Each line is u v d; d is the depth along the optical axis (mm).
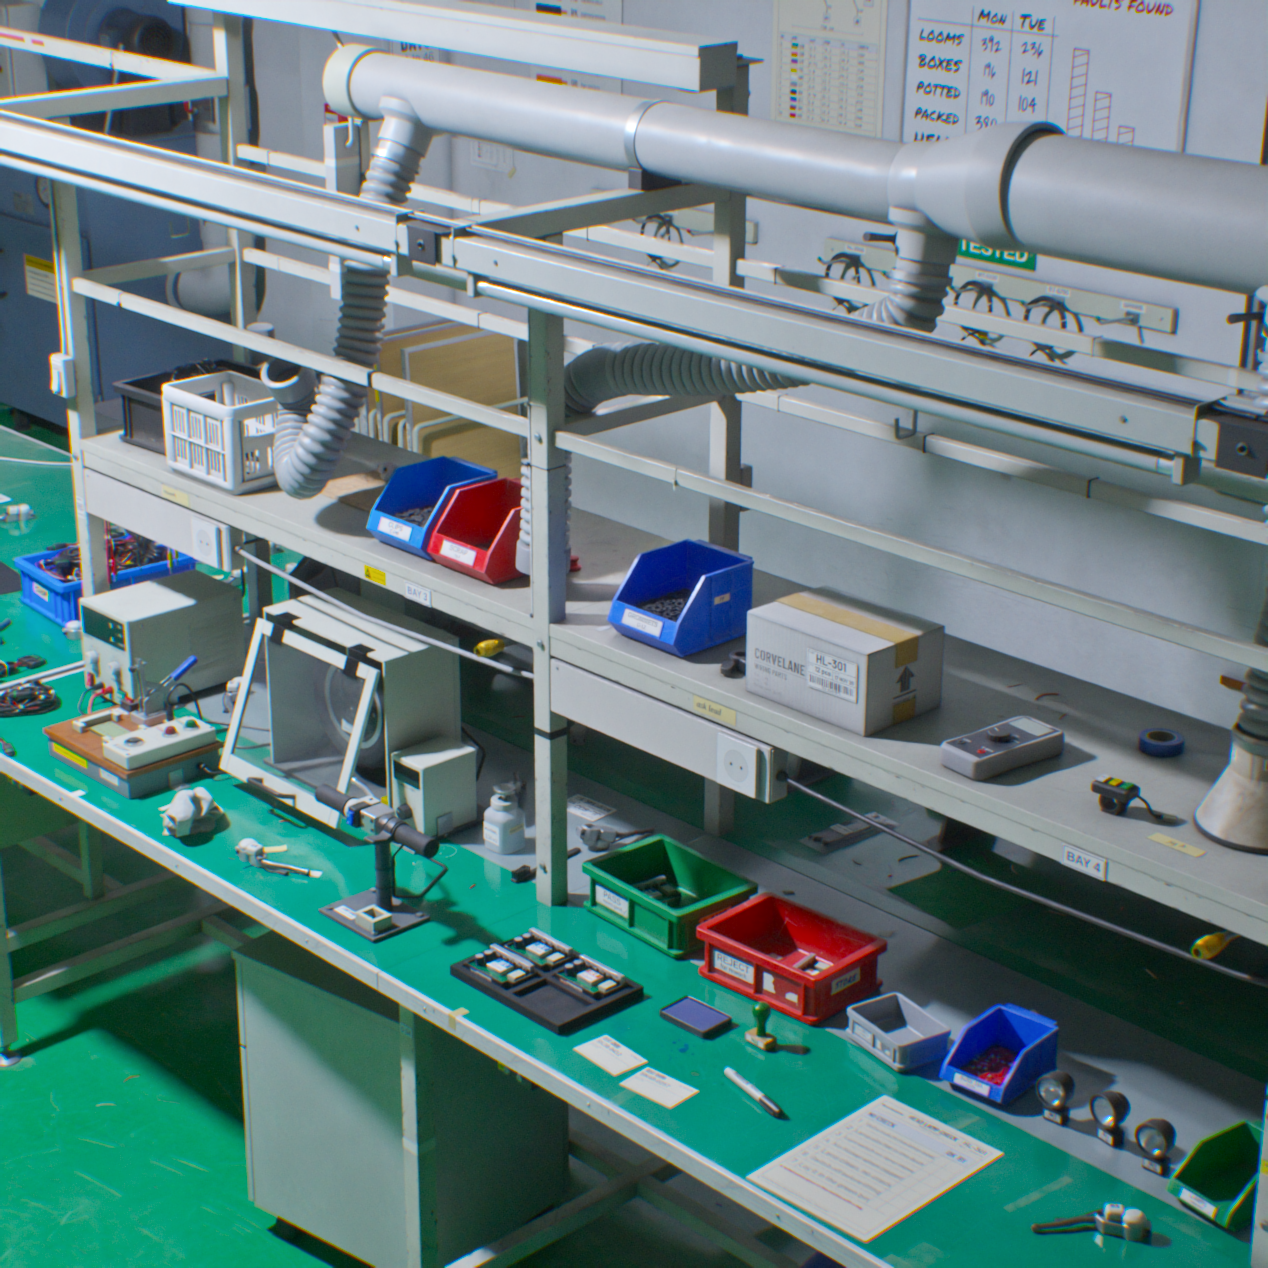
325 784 4202
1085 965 4011
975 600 7036
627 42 3976
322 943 4089
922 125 6733
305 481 4363
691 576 4032
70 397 4952
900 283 3528
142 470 4825
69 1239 4687
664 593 4014
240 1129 5031
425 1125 4134
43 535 5995
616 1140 4989
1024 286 6603
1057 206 3275
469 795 4461
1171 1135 3432
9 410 9872
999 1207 3385
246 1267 4602
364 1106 4375
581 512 4543
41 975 5278
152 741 4631
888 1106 3615
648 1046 3775
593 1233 4696
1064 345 3624
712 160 3750
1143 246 3196
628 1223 4726
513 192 8061
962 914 4171
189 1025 5414
